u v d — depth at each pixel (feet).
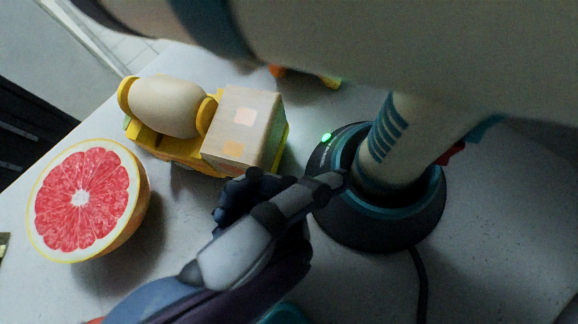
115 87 4.086
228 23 0.177
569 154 0.825
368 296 0.656
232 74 0.948
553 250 0.619
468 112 0.258
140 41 5.242
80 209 0.688
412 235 0.627
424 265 0.656
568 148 0.814
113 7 0.218
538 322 0.583
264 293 0.337
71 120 2.162
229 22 0.177
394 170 0.463
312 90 0.869
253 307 0.329
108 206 0.677
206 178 0.836
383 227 0.589
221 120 0.610
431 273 0.648
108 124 0.975
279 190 0.466
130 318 0.282
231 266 0.319
